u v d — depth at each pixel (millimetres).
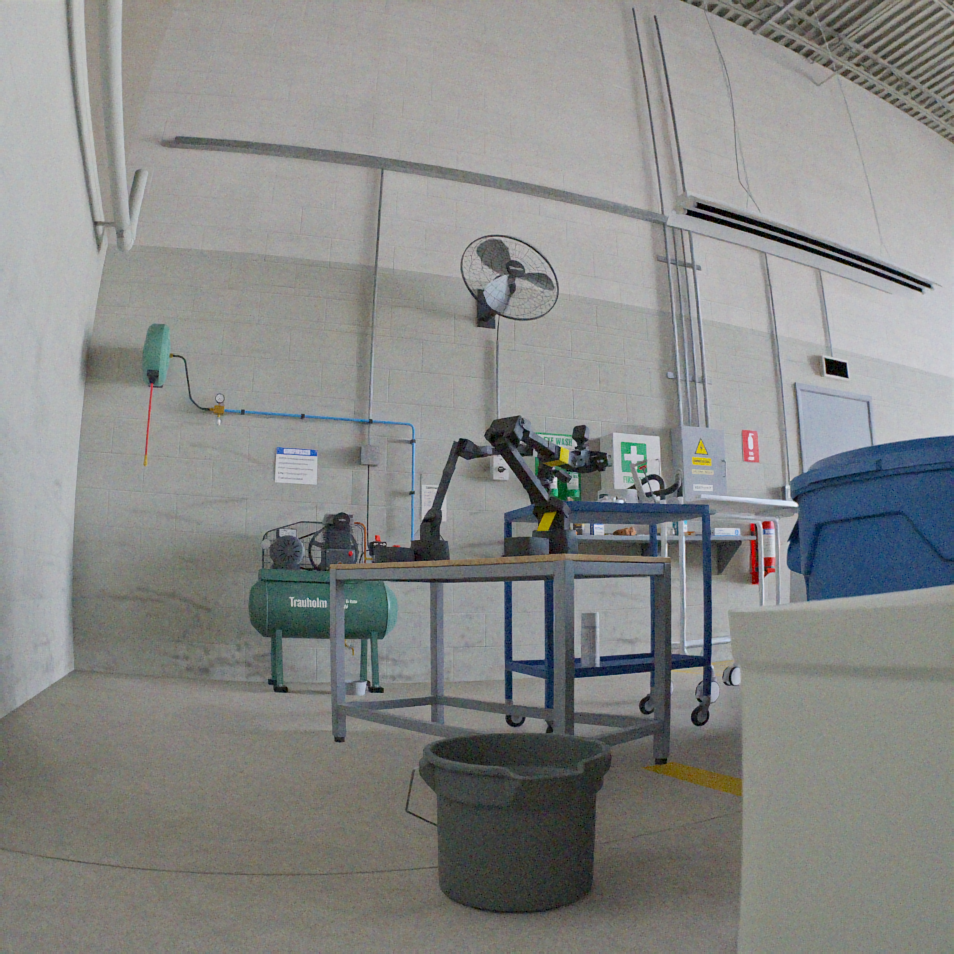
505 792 1029
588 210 5377
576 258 5257
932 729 222
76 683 3109
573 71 5610
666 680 2090
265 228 4469
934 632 225
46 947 645
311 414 4394
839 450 5933
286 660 4090
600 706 3302
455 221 4960
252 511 4171
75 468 3762
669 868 1175
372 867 1215
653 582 3090
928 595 446
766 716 318
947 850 200
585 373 5115
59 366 3103
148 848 1150
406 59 5061
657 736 2067
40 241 2388
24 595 2523
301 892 1057
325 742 2412
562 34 5659
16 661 2317
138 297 4105
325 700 3441
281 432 4310
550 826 1039
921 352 6682
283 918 937
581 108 5555
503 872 1019
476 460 4722
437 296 4816
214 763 1942
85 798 1378
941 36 6020
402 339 4680
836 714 274
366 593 3928
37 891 816
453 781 1071
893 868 224
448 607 4495
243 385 4270
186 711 2779
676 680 4146
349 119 4806
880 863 232
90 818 1248
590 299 5237
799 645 297
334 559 3966
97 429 3901
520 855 1022
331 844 1334
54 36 1841
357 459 4450
